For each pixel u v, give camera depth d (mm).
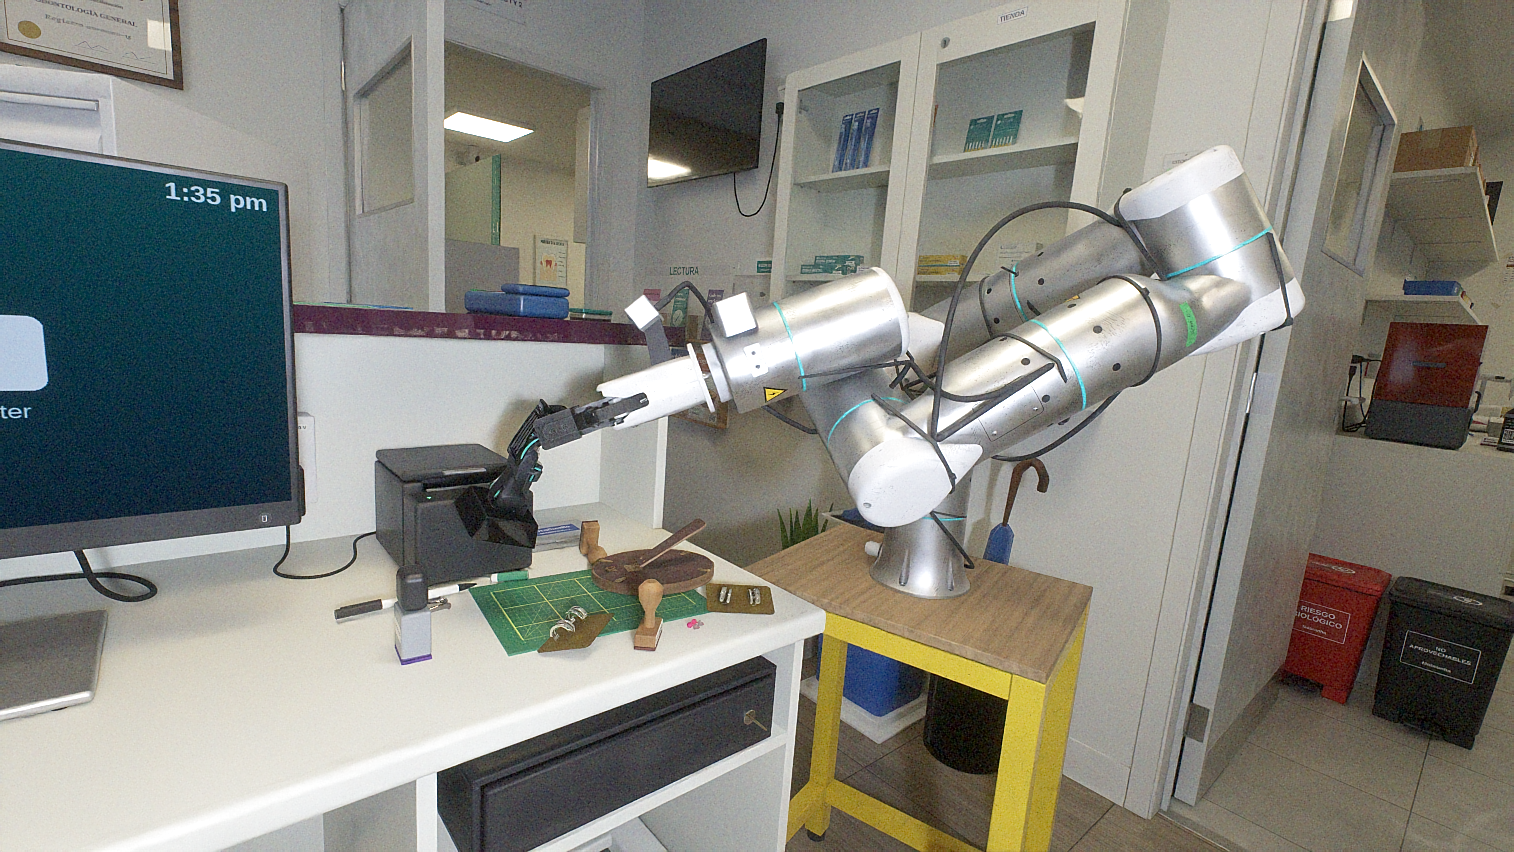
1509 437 2230
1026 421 637
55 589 716
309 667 605
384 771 495
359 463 933
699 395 657
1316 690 2279
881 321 657
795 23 2322
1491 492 2099
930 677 1806
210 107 2130
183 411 591
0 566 723
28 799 431
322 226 2375
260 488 637
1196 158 626
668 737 707
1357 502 2339
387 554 880
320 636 660
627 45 2995
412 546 776
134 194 547
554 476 1129
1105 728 1661
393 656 633
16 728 496
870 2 2078
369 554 875
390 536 855
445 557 790
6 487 529
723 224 2677
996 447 650
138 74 1997
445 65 4085
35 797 433
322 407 893
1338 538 2382
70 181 523
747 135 2413
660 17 2926
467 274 3473
